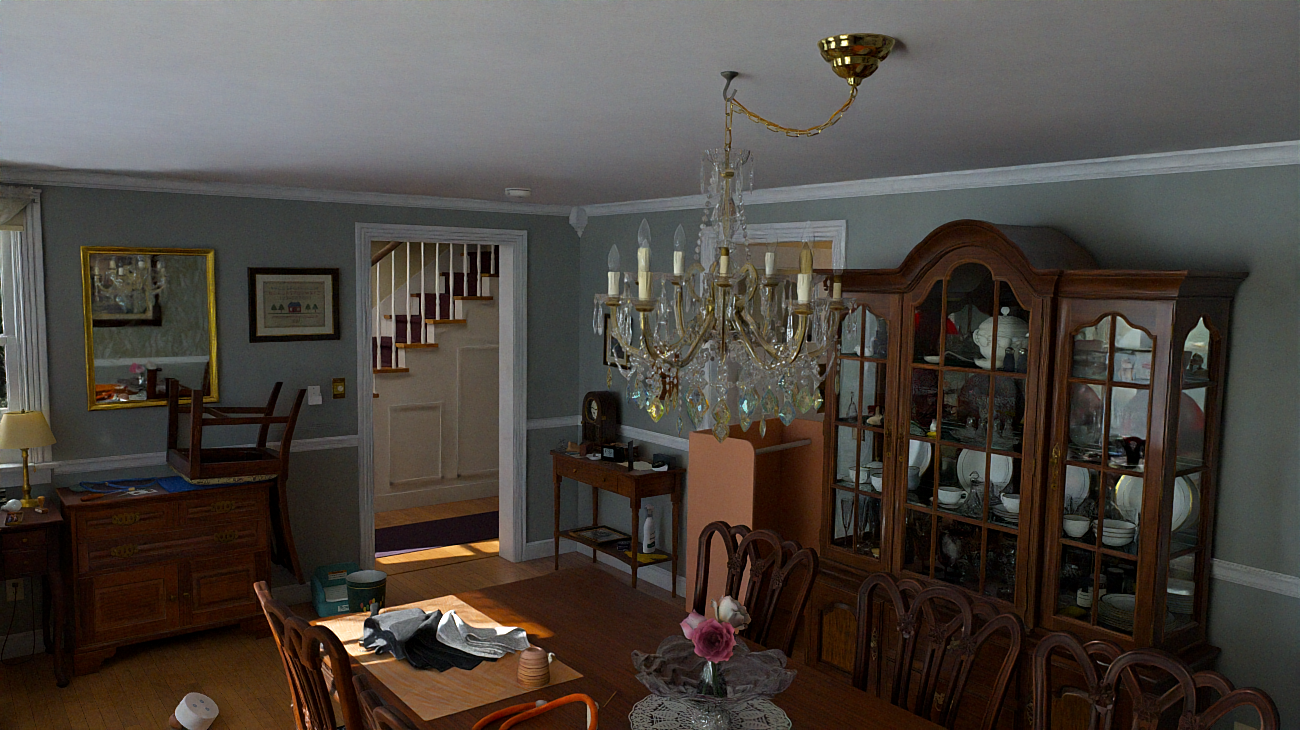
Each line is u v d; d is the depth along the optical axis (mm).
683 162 3754
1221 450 3226
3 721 3913
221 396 5027
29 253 4448
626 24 1716
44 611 4572
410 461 7563
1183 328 2961
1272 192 3069
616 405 6040
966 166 3743
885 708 2410
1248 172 3122
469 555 6326
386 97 2464
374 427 7360
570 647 2775
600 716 2342
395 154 3642
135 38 1876
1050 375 3237
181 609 4605
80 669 4357
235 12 1676
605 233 6048
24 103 2638
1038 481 3267
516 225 5989
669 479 5454
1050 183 3667
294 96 2470
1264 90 2206
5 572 4075
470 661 2648
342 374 5406
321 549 5421
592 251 6174
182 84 2333
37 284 4474
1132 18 1627
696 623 2267
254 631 4812
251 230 5045
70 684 4271
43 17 1729
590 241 6187
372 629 2768
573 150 3447
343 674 2315
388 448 7443
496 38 1832
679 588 5592
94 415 4681
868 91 2289
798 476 5265
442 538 6701
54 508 4356
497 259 8208
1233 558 3212
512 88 2320
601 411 5857
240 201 4999
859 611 2812
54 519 4165
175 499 4547
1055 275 3148
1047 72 2053
